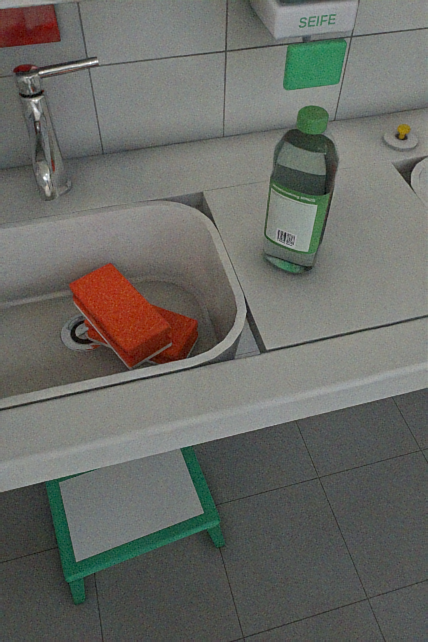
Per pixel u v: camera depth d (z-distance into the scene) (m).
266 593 1.262
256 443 1.496
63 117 0.810
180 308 0.854
